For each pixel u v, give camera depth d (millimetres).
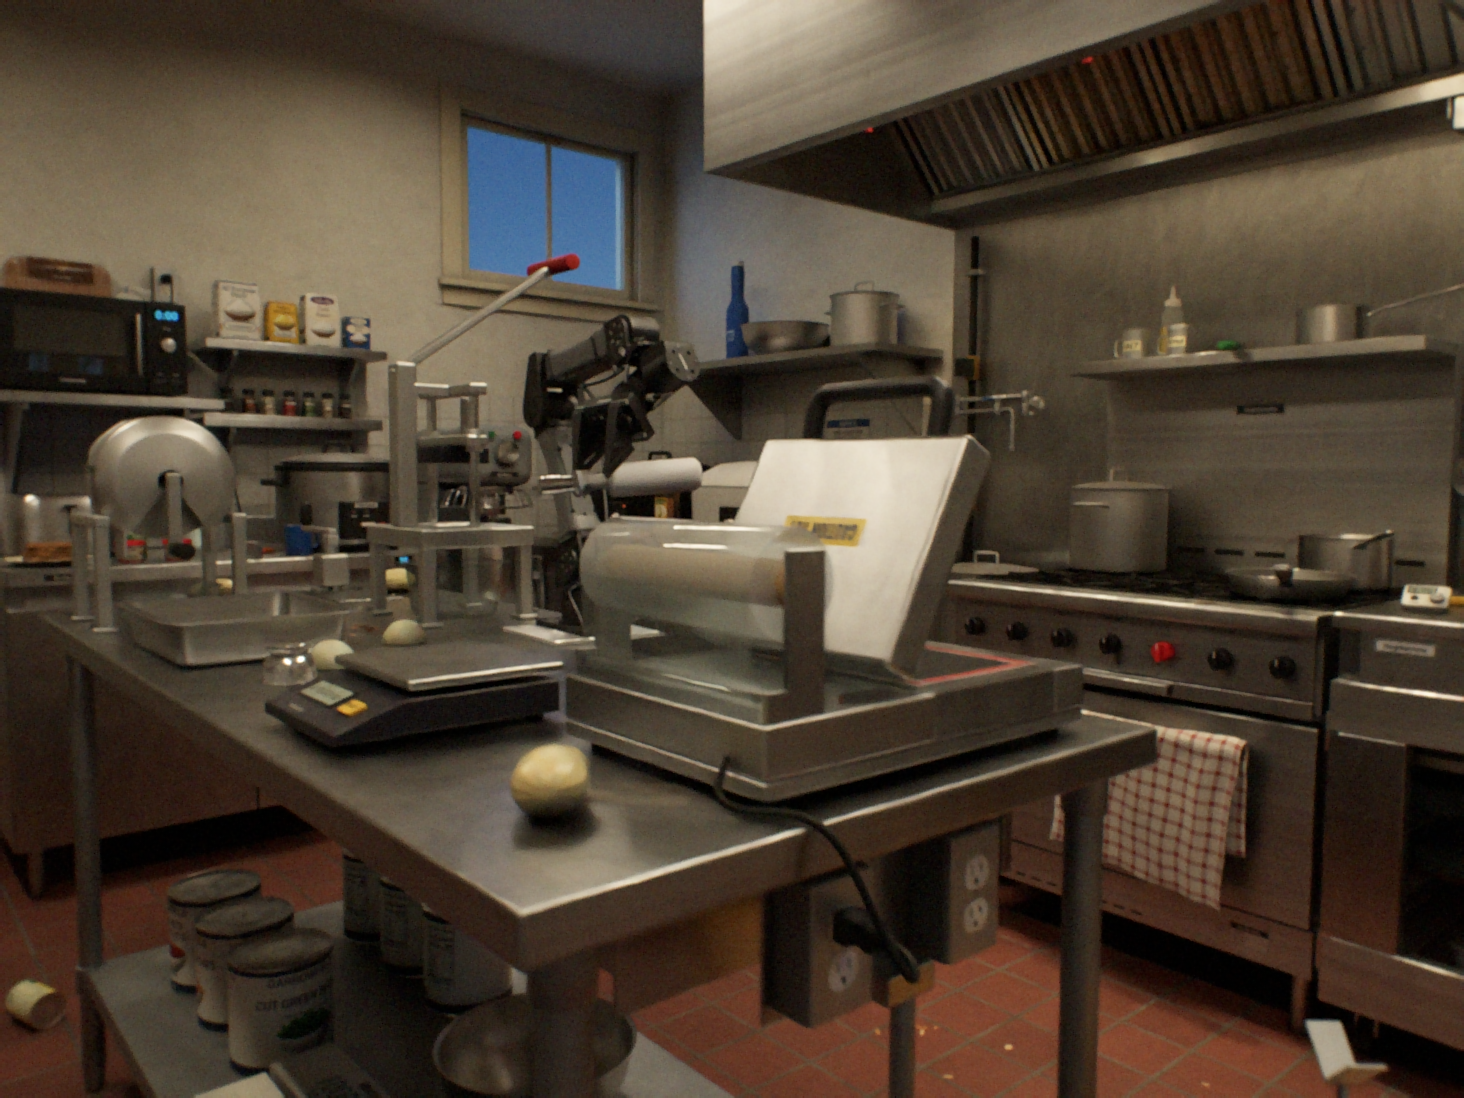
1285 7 2616
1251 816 2287
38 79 3432
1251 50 2743
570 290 4757
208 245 3776
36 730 2894
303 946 1755
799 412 4402
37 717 2894
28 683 2877
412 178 4237
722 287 4736
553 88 4617
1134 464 3226
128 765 3042
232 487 1913
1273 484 2923
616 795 893
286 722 1105
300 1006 1690
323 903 2970
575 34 4278
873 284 3830
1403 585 2695
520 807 818
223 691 1306
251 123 3846
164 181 3677
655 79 4762
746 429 4654
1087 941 1143
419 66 4231
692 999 2439
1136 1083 2114
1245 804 2296
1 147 3379
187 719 1226
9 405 3259
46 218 3465
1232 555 3015
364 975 2030
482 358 4472
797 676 853
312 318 3856
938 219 3681
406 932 2013
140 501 1806
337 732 1014
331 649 1455
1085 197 3374
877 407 4081
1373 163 2766
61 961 2615
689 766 900
